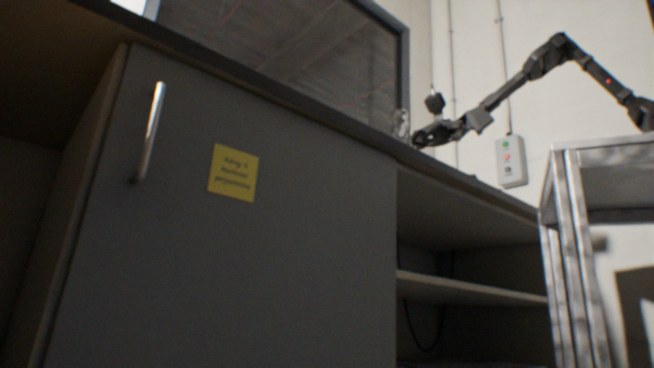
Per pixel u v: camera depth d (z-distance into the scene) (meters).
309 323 0.634
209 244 0.554
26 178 0.908
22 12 0.511
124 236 0.486
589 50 1.633
